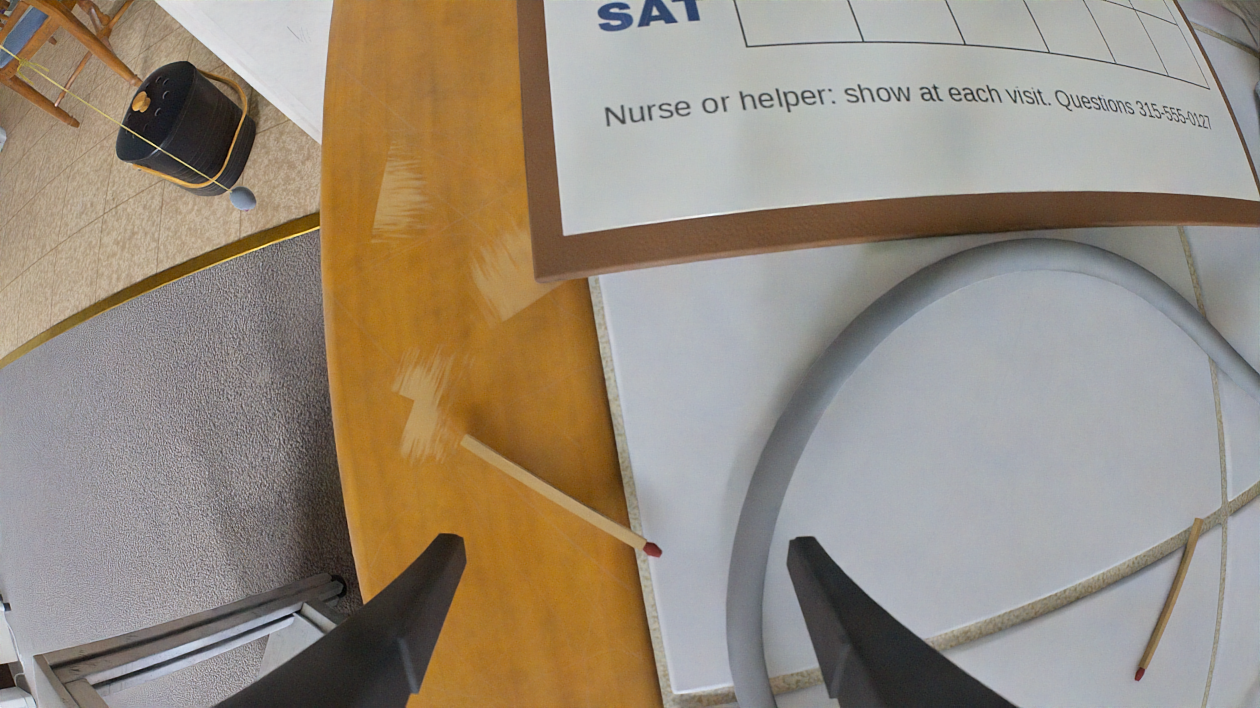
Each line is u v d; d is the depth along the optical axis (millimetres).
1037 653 103
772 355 115
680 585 112
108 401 947
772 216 115
